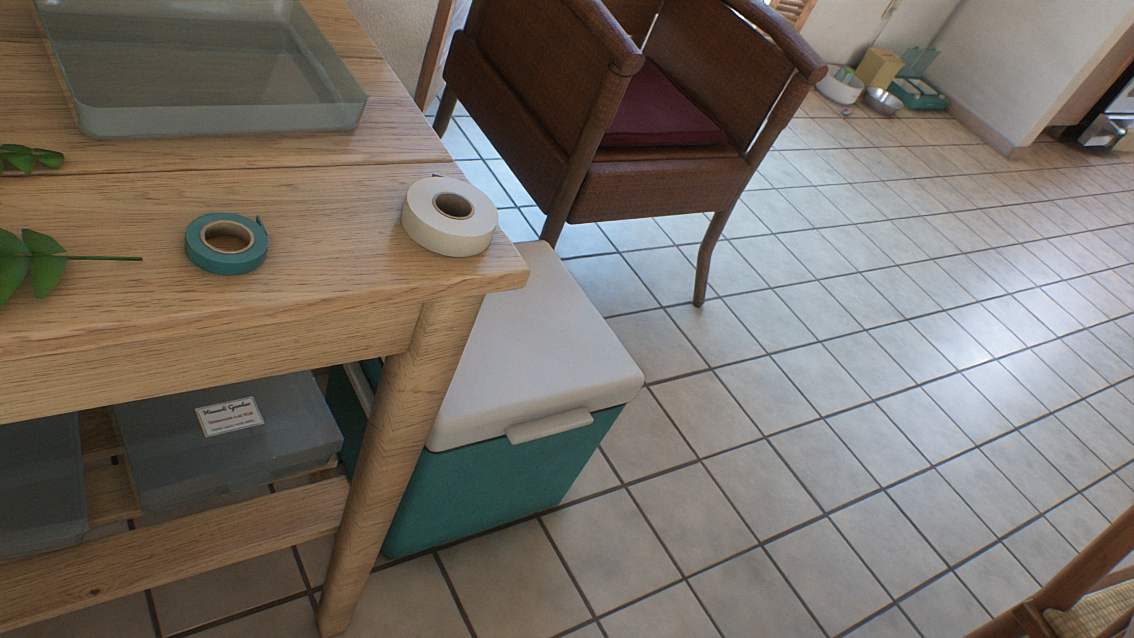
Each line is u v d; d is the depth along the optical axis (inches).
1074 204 139.95
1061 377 95.08
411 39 43.01
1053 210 134.30
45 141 24.12
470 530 52.55
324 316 24.08
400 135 30.80
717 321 79.74
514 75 65.09
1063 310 108.24
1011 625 42.99
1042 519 74.82
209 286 22.27
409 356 30.19
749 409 71.88
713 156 69.26
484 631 48.87
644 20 76.65
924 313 94.84
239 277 22.88
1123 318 112.94
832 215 105.07
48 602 33.34
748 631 55.24
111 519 36.86
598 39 54.85
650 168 63.99
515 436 43.58
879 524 67.05
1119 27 130.24
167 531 37.09
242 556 37.65
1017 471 78.84
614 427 64.70
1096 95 154.50
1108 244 131.69
